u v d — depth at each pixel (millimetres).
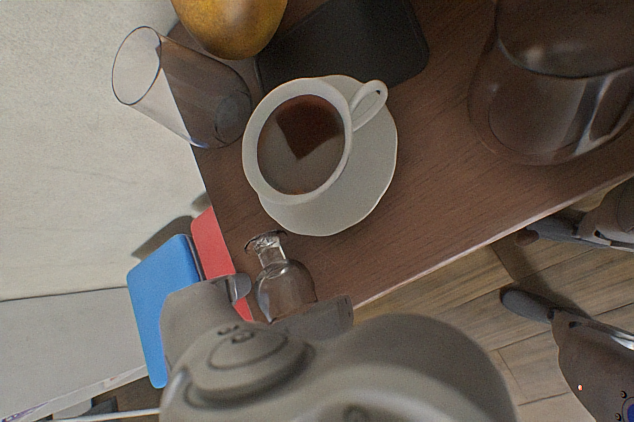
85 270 967
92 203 702
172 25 440
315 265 297
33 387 870
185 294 177
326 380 72
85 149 563
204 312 154
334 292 285
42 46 398
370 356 73
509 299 913
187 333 142
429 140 257
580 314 818
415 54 268
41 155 536
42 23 377
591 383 379
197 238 801
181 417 82
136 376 1439
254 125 268
